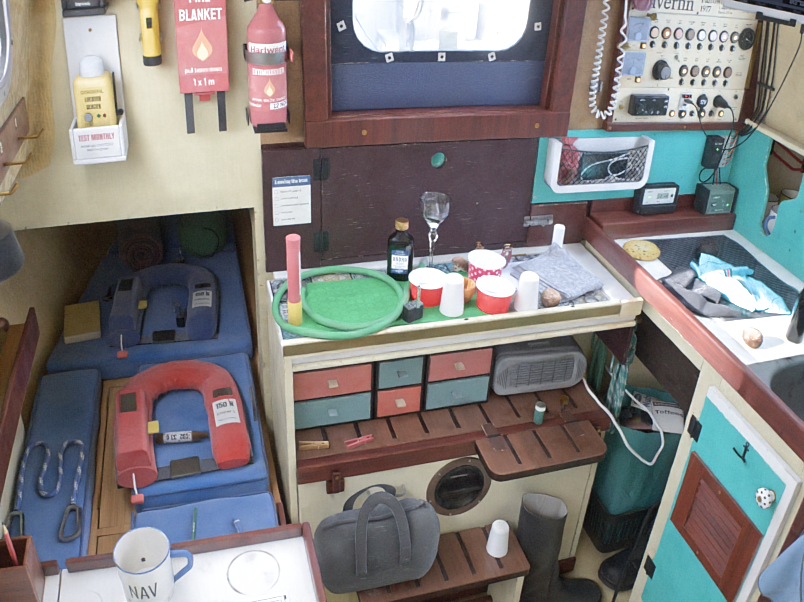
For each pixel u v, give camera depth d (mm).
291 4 1473
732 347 1496
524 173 1802
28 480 1618
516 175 1798
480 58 1680
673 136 1883
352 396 1725
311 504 1709
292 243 1452
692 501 1555
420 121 1654
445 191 1765
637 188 1874
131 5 1384
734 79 1838
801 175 2082
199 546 1088
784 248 1816
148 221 2486
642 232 1917
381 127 1635
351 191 1697
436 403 1807
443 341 1598
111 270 2447
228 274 2457
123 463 1584
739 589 1416
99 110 1387
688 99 1813
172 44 1444
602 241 1845
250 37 1416
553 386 1890
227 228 2749
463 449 1740
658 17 1694
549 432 1768
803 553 1207
